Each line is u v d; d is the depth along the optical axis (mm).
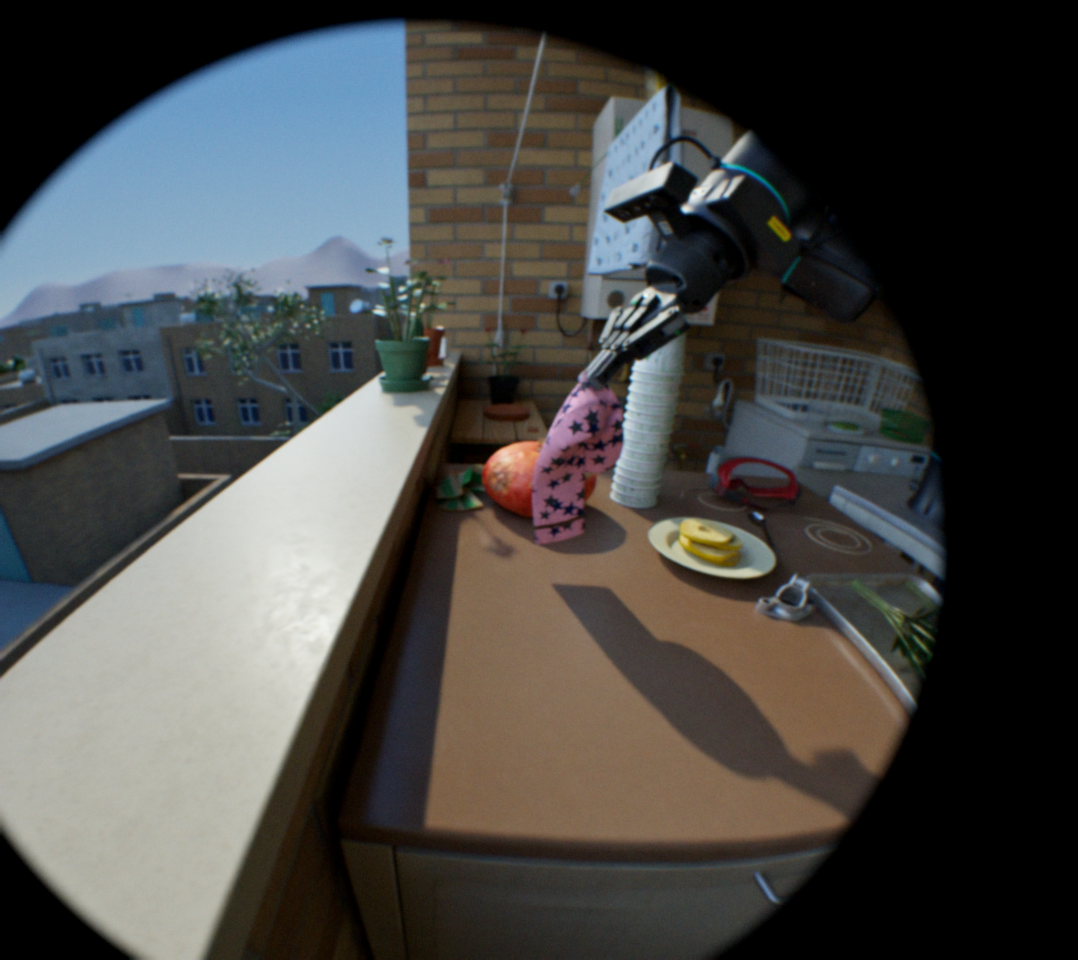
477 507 772
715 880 305
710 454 1975
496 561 616
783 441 1490
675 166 336
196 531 448
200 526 458
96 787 201
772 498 799
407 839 305
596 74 1348
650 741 358
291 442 723
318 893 325
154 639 303
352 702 415
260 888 190
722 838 280
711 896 328
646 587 556
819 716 363
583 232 1634
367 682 474
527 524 715
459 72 1410
